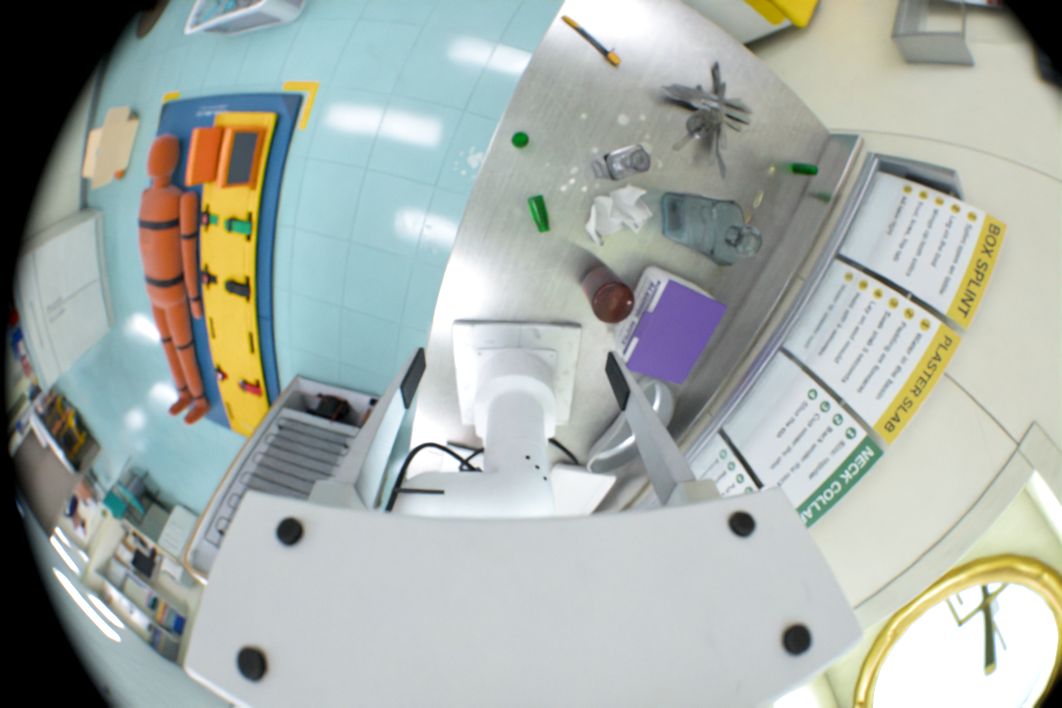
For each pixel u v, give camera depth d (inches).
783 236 17.66
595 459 26.46
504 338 18.89
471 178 38.08
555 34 10.06
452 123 33.00
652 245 17.55
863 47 8.89
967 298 6.19
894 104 8.45
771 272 18.36
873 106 10.08
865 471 9.98
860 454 10.41
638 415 4.65
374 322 47.30
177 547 53.40
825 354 12.97
